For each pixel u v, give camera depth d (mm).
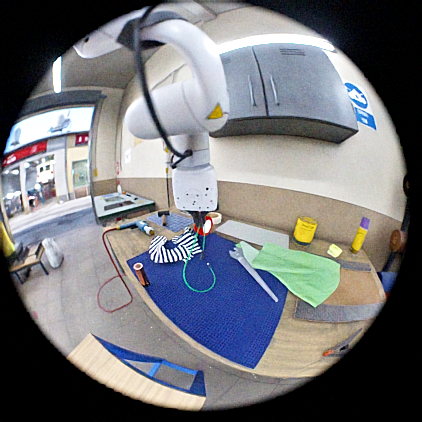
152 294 242
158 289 262
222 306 221
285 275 279
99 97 1274
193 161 205
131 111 102
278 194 580
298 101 226
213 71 54
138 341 397
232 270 345
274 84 225
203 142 194
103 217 891
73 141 3834
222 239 531
